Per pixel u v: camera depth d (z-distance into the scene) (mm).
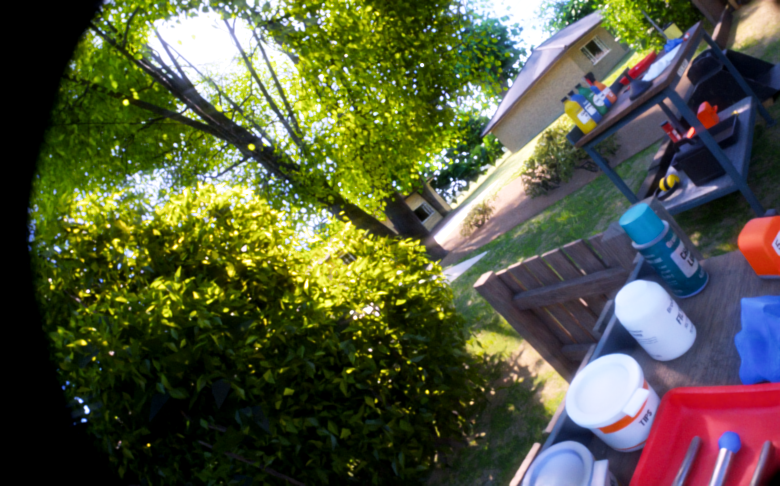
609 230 1022
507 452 1701
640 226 545
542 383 1945
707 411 378
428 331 1929
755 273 481
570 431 475
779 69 2375
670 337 476
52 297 1500
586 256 1217
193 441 1786
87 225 1723
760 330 387
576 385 486
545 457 426
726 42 4555
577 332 1548
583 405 455
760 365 353
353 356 1636
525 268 1492
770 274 441
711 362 431
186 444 1782
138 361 1584
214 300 1552
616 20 7182
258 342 1838
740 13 5232
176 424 1789
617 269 1133
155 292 1567
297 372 1535
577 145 1952
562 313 1526
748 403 336
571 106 1874
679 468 338
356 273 1962
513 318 1627
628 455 419
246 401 1690
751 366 361
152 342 1342
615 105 1956
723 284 519
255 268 2091
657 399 427
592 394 459
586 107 1929
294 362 1610
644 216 541
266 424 1444
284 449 1518
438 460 2072
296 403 1654
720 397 361
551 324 1636
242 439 1426
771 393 311
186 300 1561
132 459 1571
